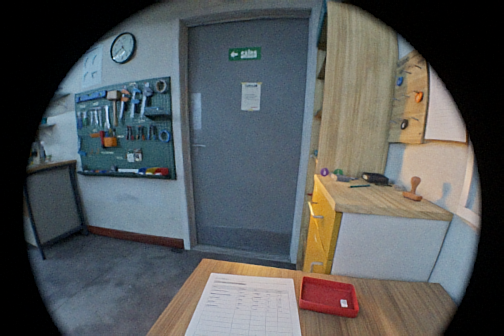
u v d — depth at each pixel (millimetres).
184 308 399
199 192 1902
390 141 842
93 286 1400
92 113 1731
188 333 342
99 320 1116
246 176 1765
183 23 1384
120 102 1624
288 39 1360
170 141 1657
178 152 1684
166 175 1693
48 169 1632
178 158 1701
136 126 1670
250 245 1983
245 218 1899
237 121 1629
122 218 2055
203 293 441
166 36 1399
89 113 1713
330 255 584
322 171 926
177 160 1709
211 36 1442
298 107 1510
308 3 1149
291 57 1400
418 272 547
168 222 1952
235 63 1484
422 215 490
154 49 1448
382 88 815
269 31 1363
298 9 1189
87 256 1772
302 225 1608
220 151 1737
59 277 1433
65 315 1089
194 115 1675
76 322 1062
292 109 1523
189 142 1749
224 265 548
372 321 370
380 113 852
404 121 709
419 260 535
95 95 1613
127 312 1209
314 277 508
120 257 1805
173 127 1635
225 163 1763
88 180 1991
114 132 1704
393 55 755
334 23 762
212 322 368
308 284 476
